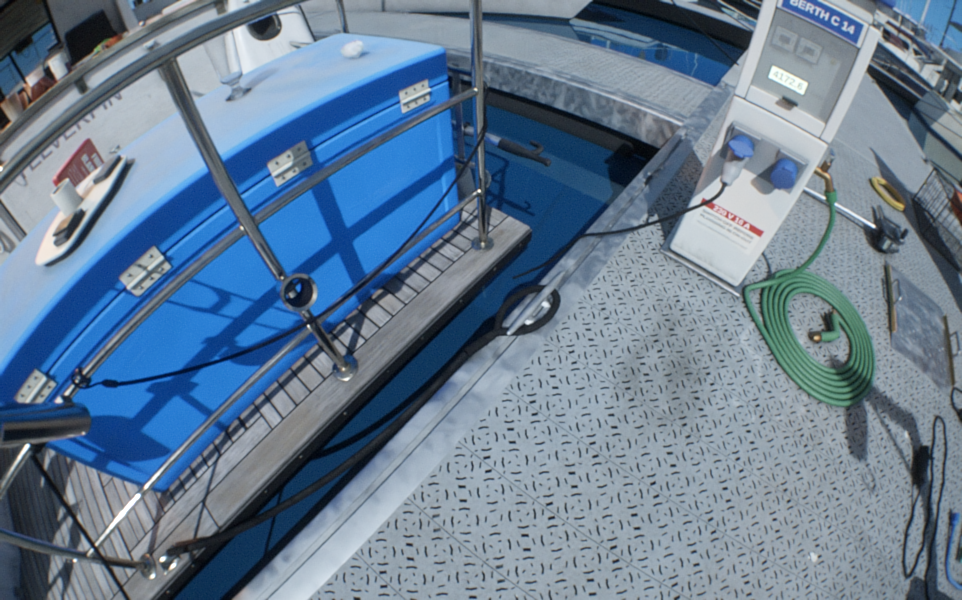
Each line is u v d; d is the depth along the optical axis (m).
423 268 1.104
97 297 0.403
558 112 2.225
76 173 0.662
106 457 0.492
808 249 1.173
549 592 0.673
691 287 1.059
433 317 1.006
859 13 0.371
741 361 0.906
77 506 0.579
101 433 0.476
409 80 0.730
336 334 0.970
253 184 0.581
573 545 0.666
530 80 2.124
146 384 0.551
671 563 0.624
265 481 0.733
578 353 0.935
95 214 0.424
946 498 0.530
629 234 1.190
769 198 0.792
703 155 1.521
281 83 0.673
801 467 0.714
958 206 1.028
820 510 0.637
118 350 0.473
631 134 1.955
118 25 1.798
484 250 1.139
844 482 0.665
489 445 0.800
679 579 0.601
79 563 0.476
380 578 0.621
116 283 0.428
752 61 0.607
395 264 1.053
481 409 0.851
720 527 0.658
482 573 0.645
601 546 0.661
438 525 0.694
